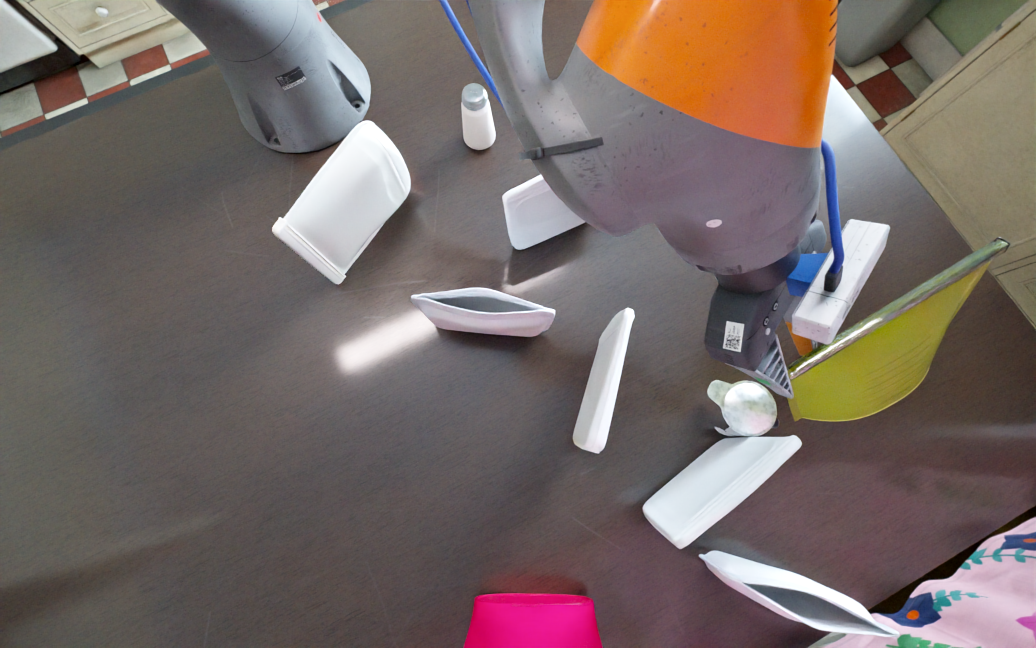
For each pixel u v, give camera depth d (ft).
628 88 0.695
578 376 2.305
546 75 0.854
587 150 0.770
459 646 2.030
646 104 0.692
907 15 5.158
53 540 2.138
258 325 2.374
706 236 0.921
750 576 1.770
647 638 2.034
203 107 2.682
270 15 1.979
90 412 2.275
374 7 2.844
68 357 2.340
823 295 1.002
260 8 1.932
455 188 2.552
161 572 2.105
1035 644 1.570
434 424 2.254
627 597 2.072
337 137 2.592
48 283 2.433
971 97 4.286
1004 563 1.964
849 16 5.515
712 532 2.134
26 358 2.340
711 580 2.087
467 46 1.236
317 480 2.195
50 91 5.821
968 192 4.669
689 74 0.652
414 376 2.309
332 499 2.175
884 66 5.852
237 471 2.206
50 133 2.646
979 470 2.192
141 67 5.900
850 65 5.817
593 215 0.840
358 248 2.362
